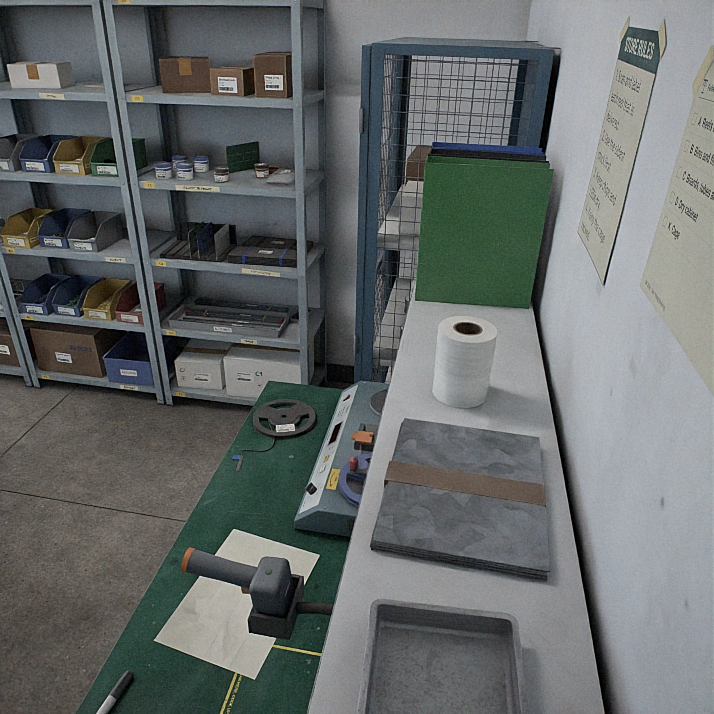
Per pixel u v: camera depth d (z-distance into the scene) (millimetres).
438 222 1218
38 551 2246
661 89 613
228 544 1283
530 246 1219
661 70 619
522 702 509
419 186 1776
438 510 731
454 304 1298
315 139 2727
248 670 1033
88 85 2568
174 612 1131
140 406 3101
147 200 3030
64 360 3135
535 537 695
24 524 2363
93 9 2215
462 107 2546
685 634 425
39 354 3151
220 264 2667
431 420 922
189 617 1123
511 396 985
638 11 730
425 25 2419
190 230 2850
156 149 2888
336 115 2658
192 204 2995
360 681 554
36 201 3103
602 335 751
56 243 2804
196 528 1321
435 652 579
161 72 2358
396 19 2428
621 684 541
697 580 417
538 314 1305
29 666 1842
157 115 2783
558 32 1439
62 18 2663
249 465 1512
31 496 2503
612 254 744
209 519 1346
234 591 1177
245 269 2640
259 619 820
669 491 486
